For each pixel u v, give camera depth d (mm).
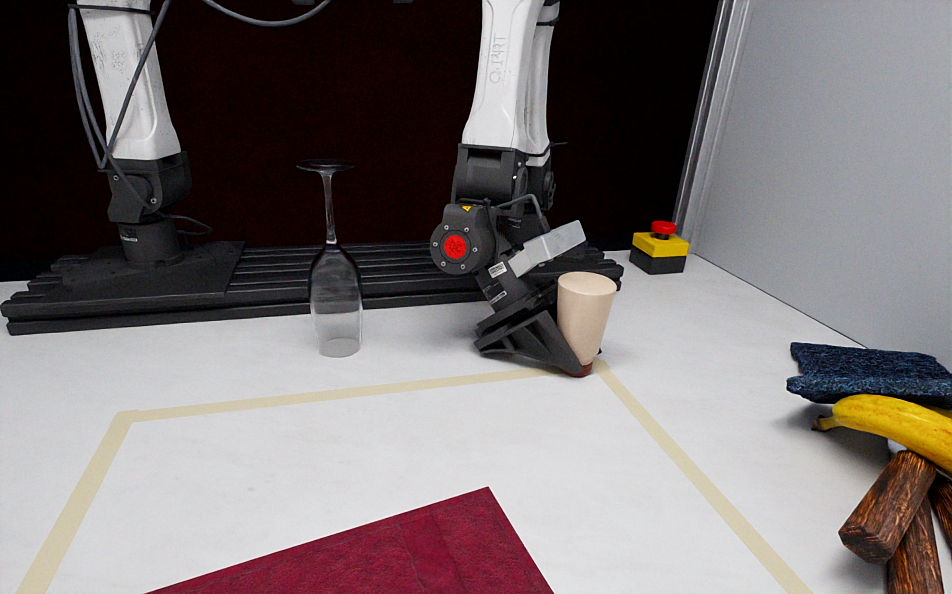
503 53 537
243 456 440
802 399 556
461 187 580
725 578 355
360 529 373
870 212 653
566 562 361
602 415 515
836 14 678
